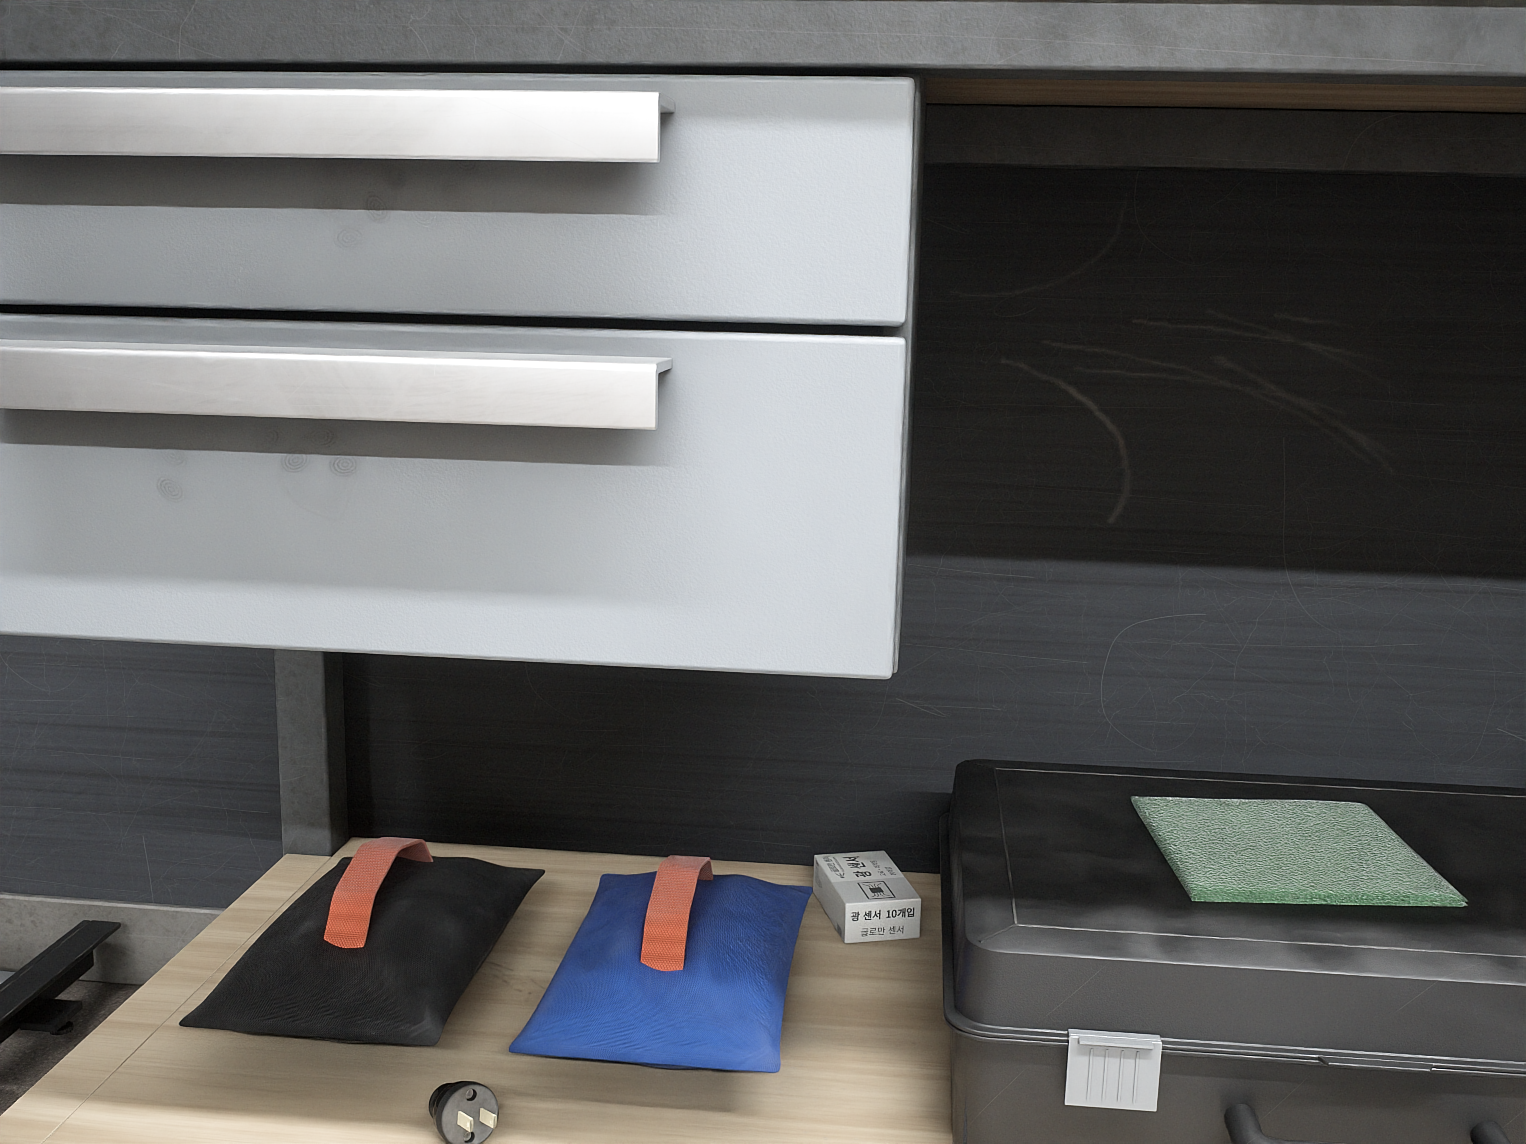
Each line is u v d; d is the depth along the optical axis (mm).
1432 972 734
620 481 584
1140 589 1142
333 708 1171
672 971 864
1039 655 1160
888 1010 951
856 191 553
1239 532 1126
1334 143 1003
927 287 1115
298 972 861
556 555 592
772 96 550
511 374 545
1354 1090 743
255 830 1259
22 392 567
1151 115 1012
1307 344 1094
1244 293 1092
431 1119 818
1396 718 1140
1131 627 1148
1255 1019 742
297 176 574
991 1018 756
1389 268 1078
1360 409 1099
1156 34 535
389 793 1240
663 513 584
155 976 972
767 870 1167
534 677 1207
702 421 576
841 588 582
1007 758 1178
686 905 887
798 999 963
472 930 930
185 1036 898
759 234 560
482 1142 798
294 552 603
